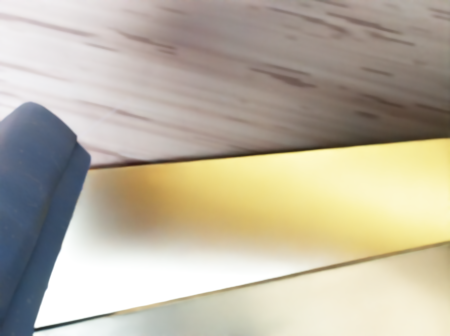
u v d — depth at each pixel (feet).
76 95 0.468
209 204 0.480
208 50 0.454
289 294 0.344
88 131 0.475
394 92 0.455
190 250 0.491
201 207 0.481
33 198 0.311
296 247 0.485
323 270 0.344
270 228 0.482
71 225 0.491
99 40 0.457
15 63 0.464
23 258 0.276
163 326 0.338
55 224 0.316
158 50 0.456
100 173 0.478
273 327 0.348
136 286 0.501
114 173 0.477
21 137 0.345
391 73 0.451
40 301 0.272
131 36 0.455
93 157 0.480
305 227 0.480
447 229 0.474
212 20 0.448
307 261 0.487
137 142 0.475
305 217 0.478
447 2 0.436
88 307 0.508
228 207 0.480
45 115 0.376
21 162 0.330
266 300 0.343
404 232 0.477
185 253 0.491
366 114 0.460
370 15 0.442
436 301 0.358
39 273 0.283
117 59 0.459
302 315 0.348
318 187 0.471
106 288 0.503
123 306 0.506
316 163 0.467
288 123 0.465
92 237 0.492
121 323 0.334
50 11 0.453
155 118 0.469
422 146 0.459
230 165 0.471
